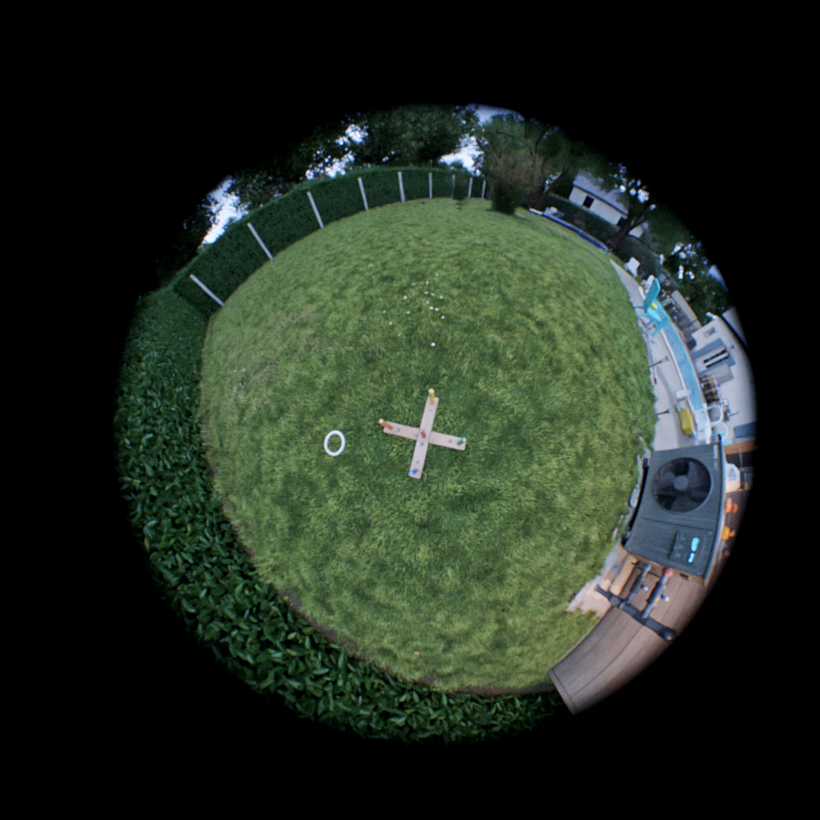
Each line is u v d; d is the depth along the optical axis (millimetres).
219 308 1797
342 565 618
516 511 705
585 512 657
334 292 1099
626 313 1207
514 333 946
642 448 703
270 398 880
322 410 845
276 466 757
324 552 643
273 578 534
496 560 644
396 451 788
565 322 967
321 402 857
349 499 729
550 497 703
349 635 470
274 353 965
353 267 1245
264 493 705
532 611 522
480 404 841
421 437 783
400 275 1162
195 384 882
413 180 2829
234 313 1425
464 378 877
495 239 1516
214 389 941
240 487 685
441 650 439
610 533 593
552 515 675
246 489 696
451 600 585
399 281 1136
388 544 675
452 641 483
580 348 934
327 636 442
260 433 798
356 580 611
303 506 688
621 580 457
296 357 945
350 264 1286
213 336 1319
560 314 1017
